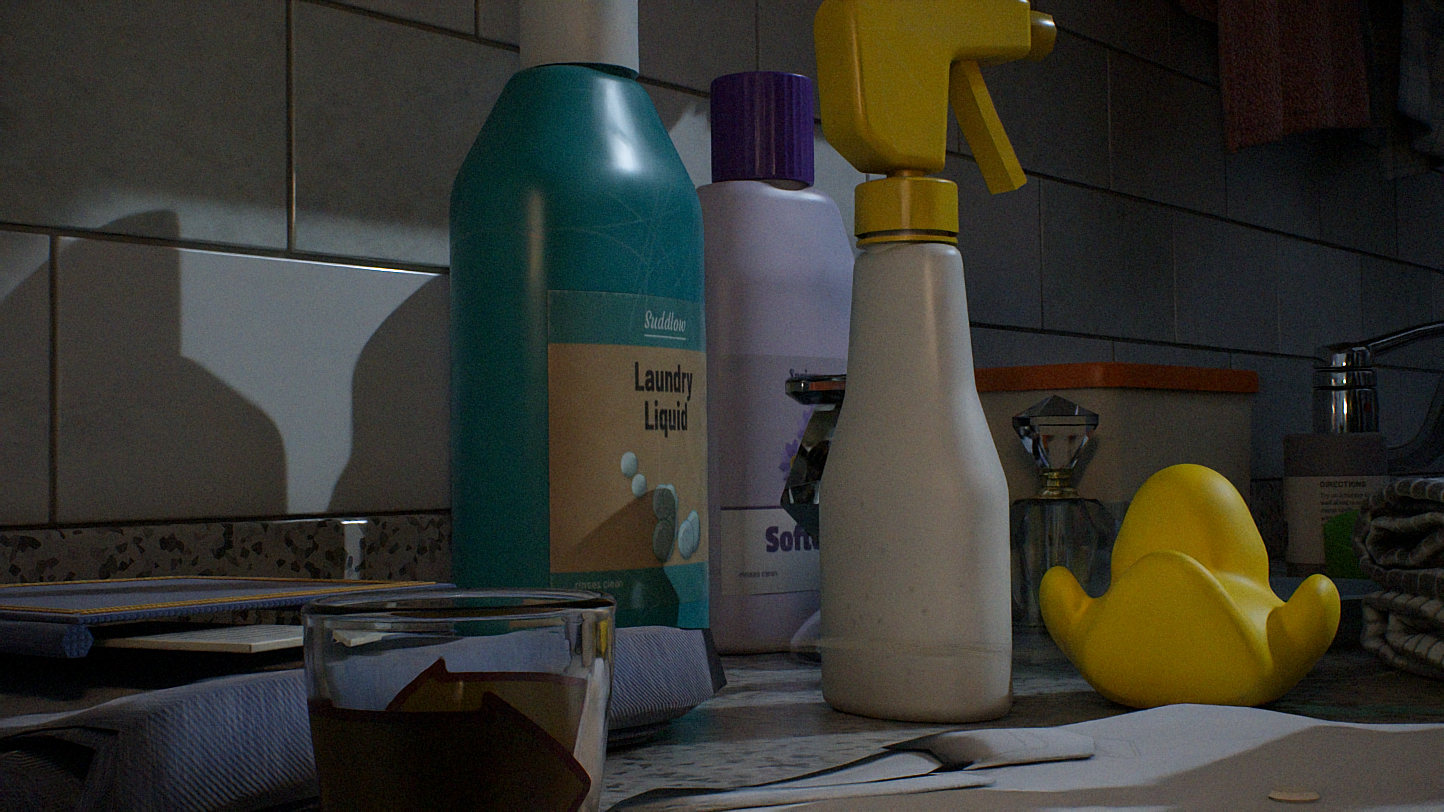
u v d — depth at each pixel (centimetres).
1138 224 130.7
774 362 77.8
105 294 64.6
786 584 77.7
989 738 47.6
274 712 39.3
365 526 72.0
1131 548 59.9
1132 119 130.6
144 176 66.1
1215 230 141.4
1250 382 101.2
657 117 70.2
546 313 64.2
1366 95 142.3
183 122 67.4
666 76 89.5
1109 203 127.2
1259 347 147.4
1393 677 66.2
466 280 65.1
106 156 64.9
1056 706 59.7
